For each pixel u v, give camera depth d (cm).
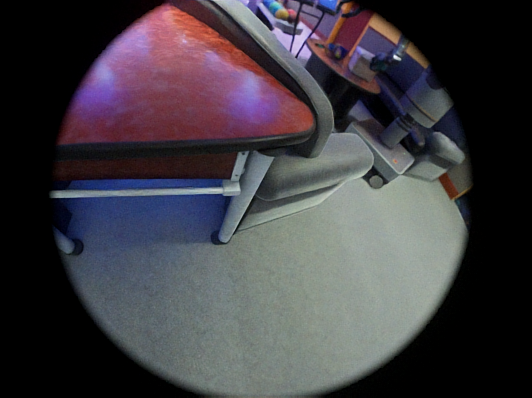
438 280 136.6
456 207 216.6
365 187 166.2
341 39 395.8
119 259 81.0
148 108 32.3
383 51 293.7
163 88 36.5
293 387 73.3
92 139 25.6
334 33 405.1
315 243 119.2
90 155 25.7
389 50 282.0
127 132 28.3
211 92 40.4
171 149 30.2
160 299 78.5
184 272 87.8
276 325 87.5
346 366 84.3
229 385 67.7
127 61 38.2
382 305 109.7
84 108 27.9
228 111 38.6
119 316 69.1
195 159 40.9
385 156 152.5
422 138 170.7
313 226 125.7
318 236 122.7
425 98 116.1
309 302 98.3
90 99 29.3
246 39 55.0
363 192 161.5
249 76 49.6
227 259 97.5
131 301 74.0
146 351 65.5
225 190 48.9
